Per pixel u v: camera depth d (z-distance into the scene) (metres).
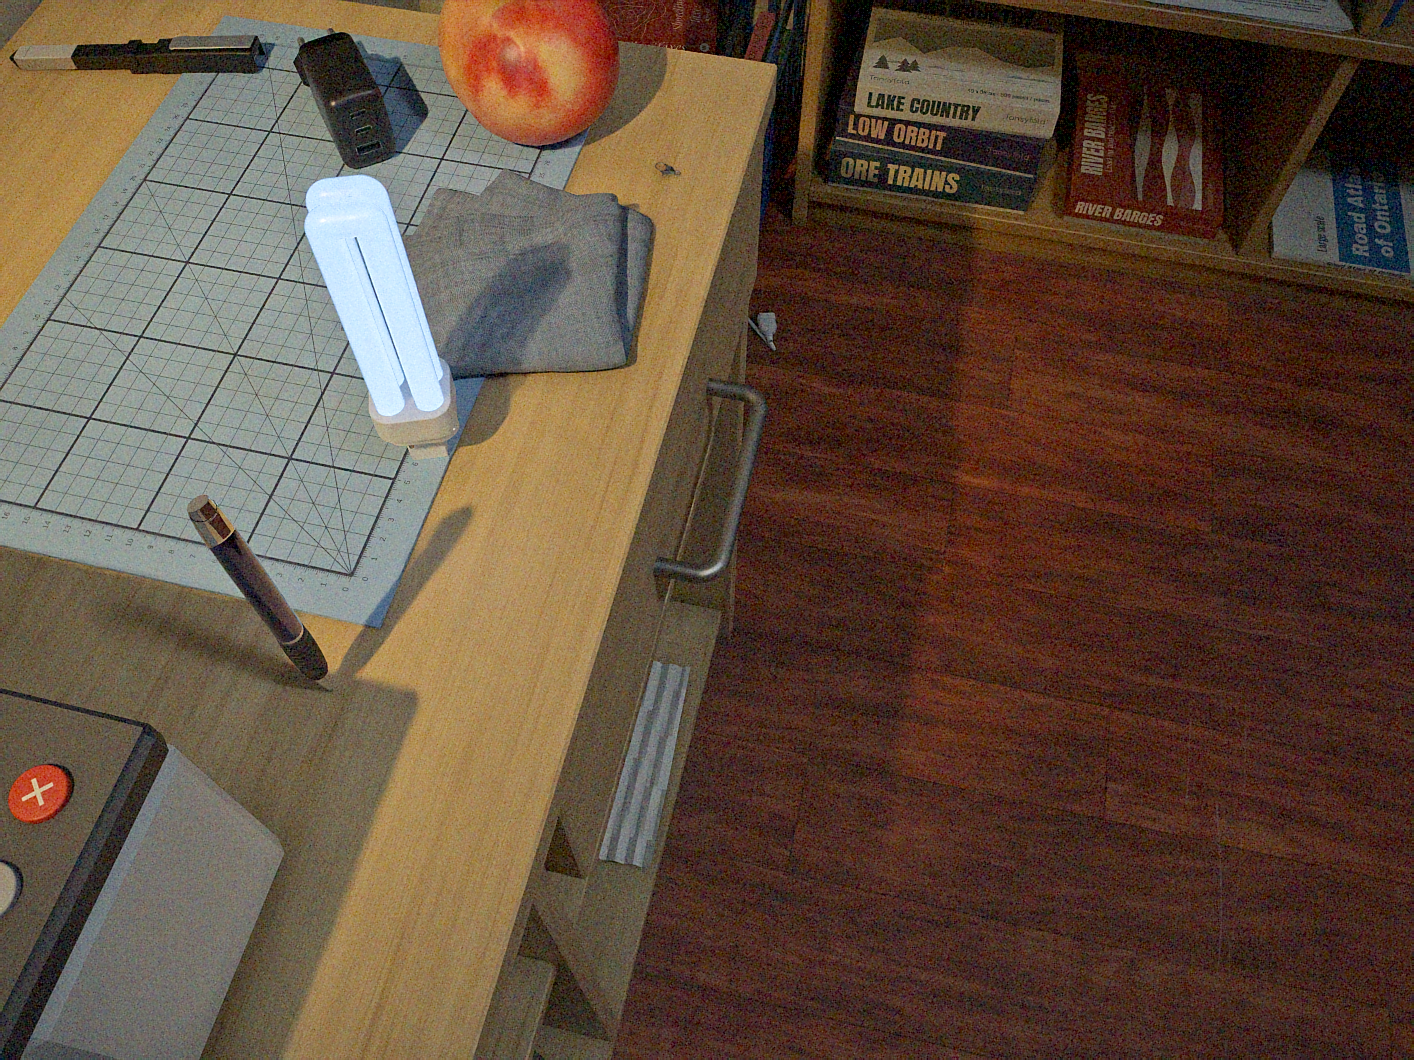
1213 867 1.155
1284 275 1.493
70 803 0.303
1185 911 1.133
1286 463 1.409
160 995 0.346
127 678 0.459
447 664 0.463
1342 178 1.553
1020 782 1.201
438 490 0.506
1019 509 1.374
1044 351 1.499
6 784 0.306
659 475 0.533
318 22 0.675
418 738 0.447
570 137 0.620
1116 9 1.241
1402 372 1.483
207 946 0.370
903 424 1.438
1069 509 1.374
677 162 0.613
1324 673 1.264
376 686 0.458
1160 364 1.488
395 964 0.404
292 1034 0.392
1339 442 1.425
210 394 0.530
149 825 0.322
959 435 1.429
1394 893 1.141
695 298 0.564
